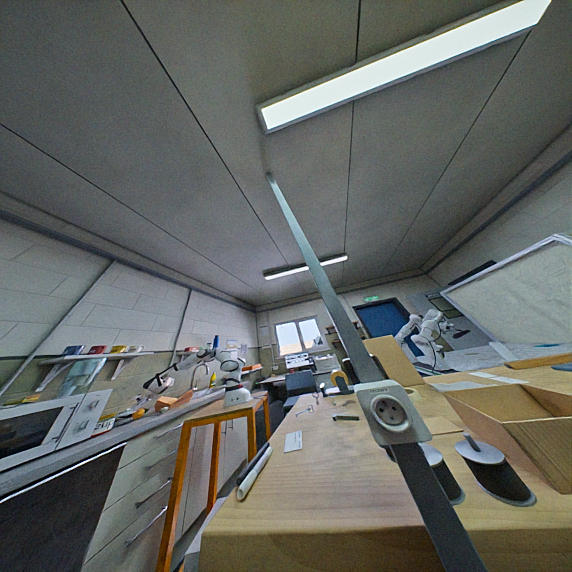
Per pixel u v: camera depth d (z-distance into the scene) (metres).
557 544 0.160
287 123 0.899
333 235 2.008
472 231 2.239
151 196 1.206
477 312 1.923
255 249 1.998
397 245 2.509
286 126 0.937
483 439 0.299
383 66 0.767
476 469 0.216
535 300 1.356
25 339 0.895
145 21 0.614
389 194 1.570
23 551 0.468
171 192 1.204
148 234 1.517
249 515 0.236
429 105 0.992
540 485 0.205
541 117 1.165
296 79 0.808
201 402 1.170
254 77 0.779
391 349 0.755
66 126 0.820
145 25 0.621
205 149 1.003
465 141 1.229
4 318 0.862
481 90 0.969
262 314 3.925
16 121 0.779
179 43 0.666
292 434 0.445
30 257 1.029
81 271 1.234
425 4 0.680
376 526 0.193
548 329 1.353
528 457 0.213
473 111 1.060
